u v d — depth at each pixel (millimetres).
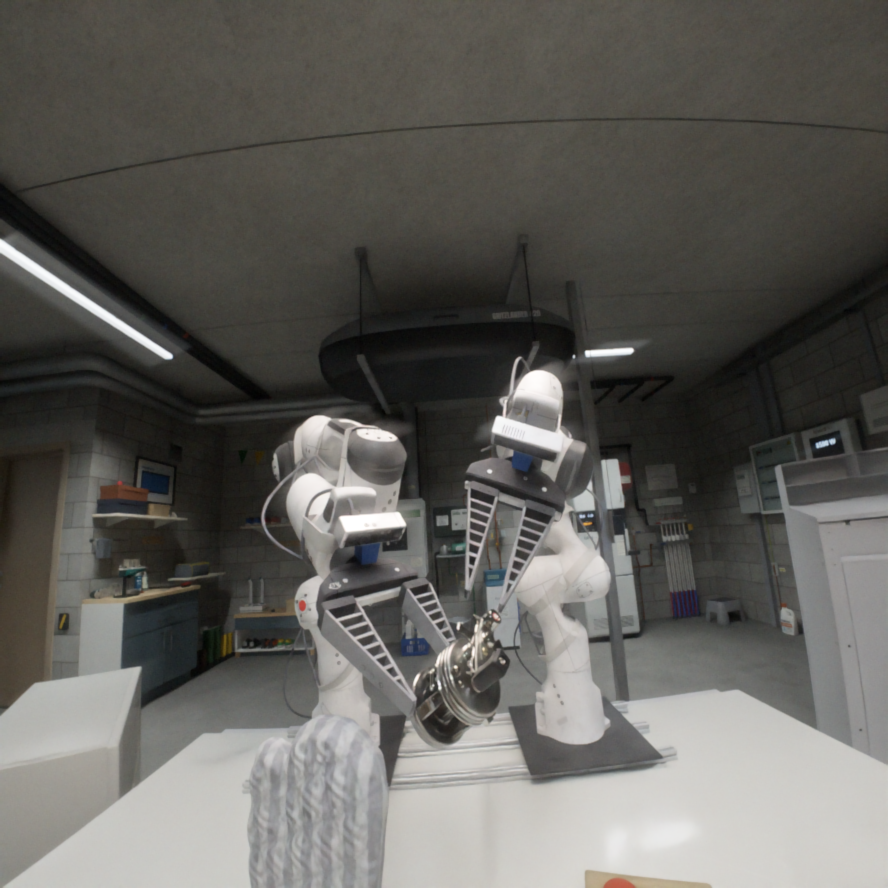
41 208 1538
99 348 2735
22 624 2726
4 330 2348
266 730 983
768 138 1513
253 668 3666
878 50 1136
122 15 971
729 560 4196
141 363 3033
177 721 2522
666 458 4733
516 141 1518
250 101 1275
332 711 802
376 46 1158
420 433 4836
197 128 1338
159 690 3014
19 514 2898
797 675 2435
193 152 1425
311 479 569
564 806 631
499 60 1225
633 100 1369
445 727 321
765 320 3117
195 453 4239
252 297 2367
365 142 1475
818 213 1931
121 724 880
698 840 517
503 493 467
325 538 454
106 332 2547
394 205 1791
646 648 3410
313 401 3675
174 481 3833
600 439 4792
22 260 1732
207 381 3495
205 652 3679
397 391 2468
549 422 477
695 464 4714
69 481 2847
